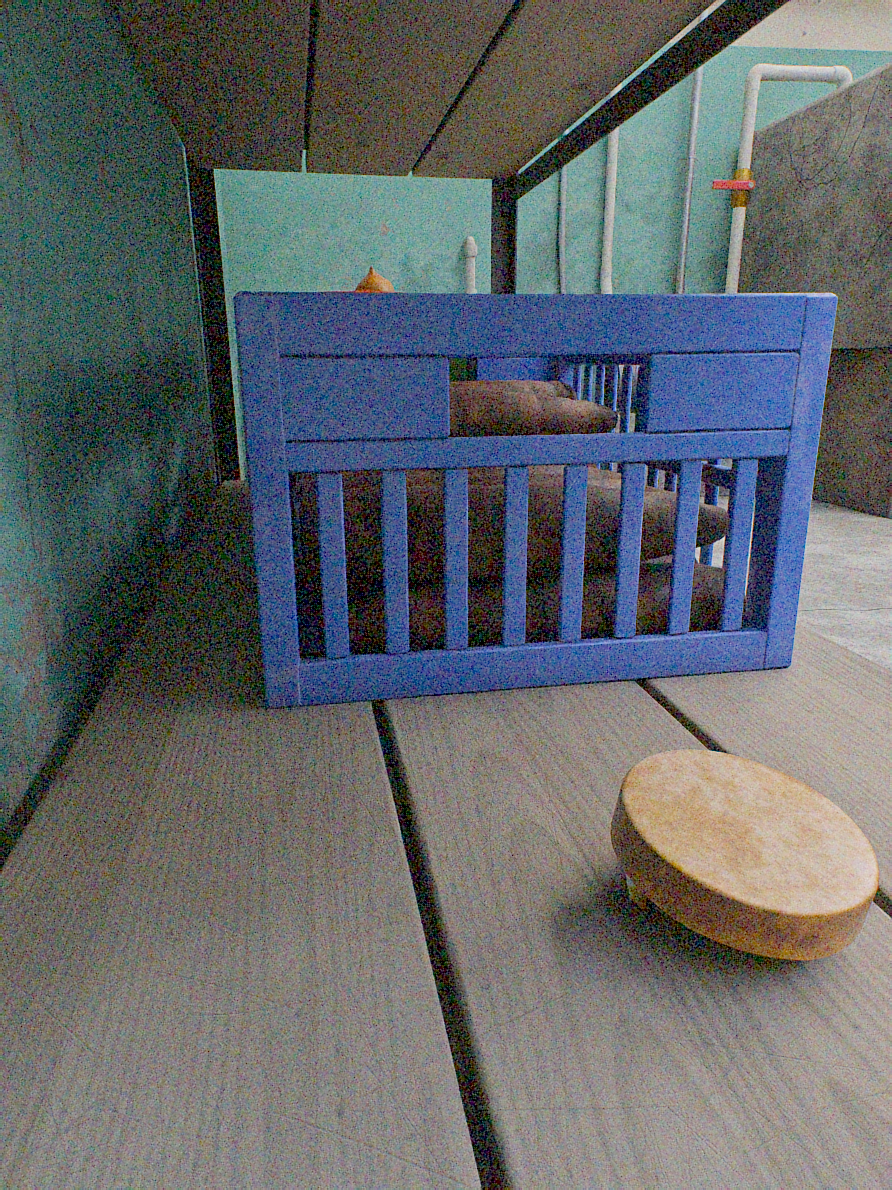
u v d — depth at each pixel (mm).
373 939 271
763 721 431
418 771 381
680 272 2095
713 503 572
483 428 640
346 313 399
